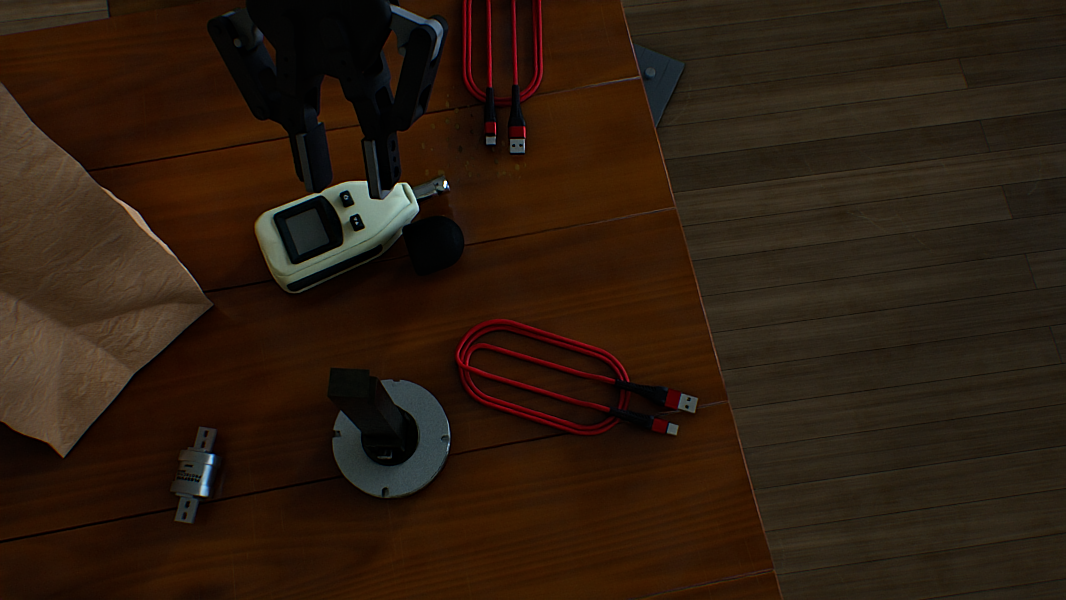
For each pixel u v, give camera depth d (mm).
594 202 708
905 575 1326
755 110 1574
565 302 682
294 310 680
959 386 1416
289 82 480
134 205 708
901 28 1626
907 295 1464
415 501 635
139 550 625
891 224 1504
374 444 597
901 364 1428
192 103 737
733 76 1595
